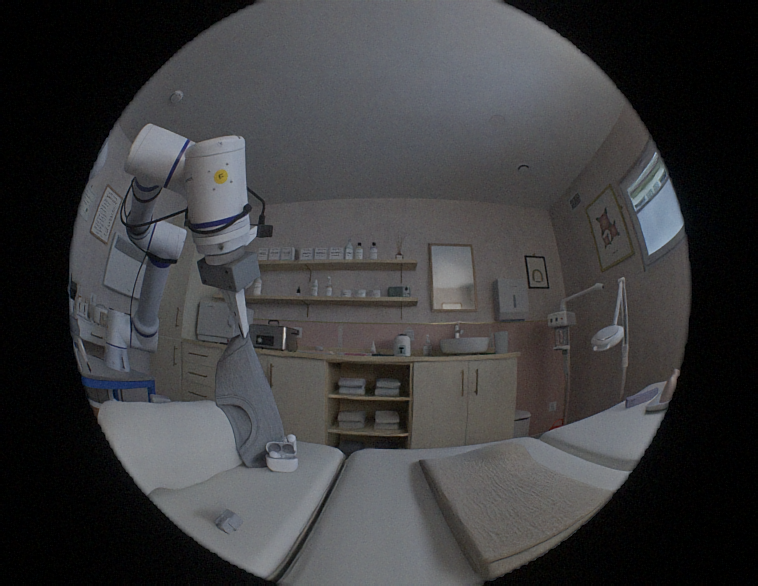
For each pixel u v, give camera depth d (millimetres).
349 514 259
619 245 1268
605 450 274
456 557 140
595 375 1501
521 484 264
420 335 2083
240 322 430
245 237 363
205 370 1598
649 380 802
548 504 177
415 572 120
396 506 285
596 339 887
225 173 287
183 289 1775
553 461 339
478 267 2207
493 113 1312
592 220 1587
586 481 202
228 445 316
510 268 2191
